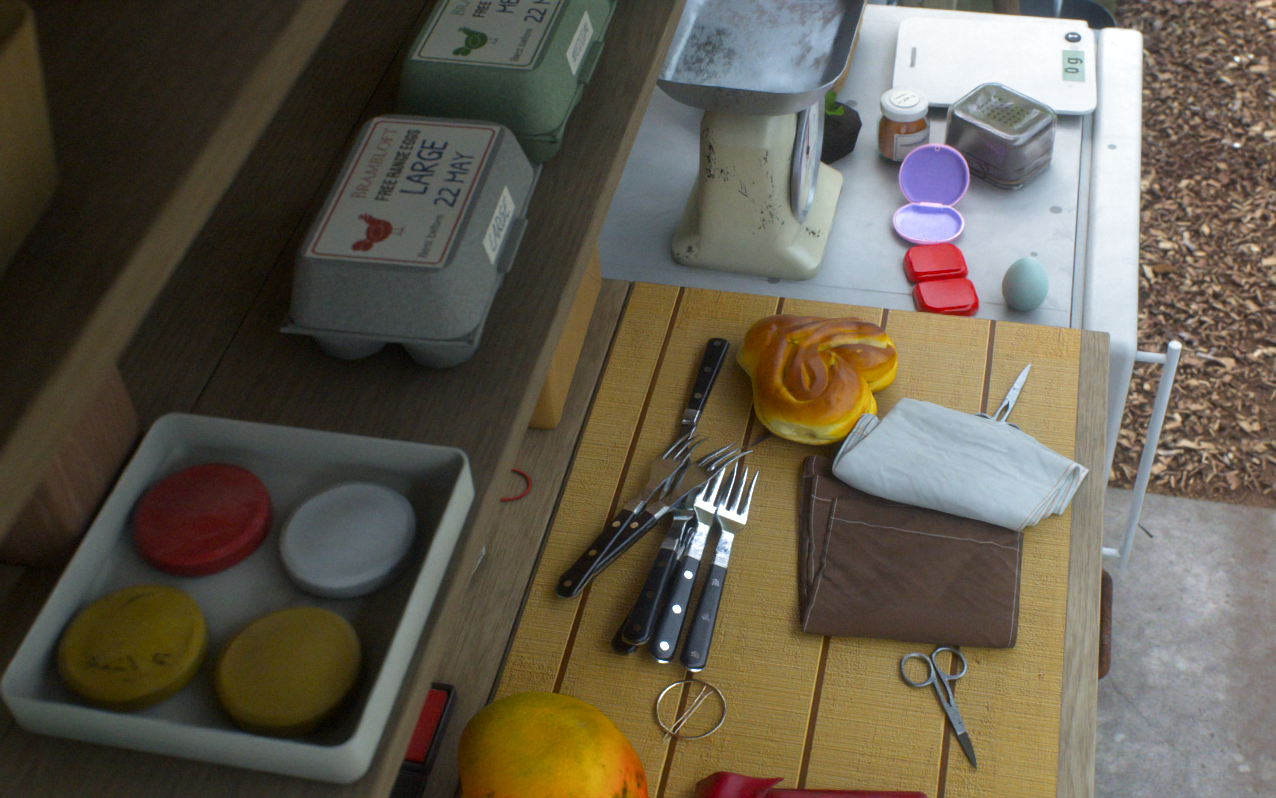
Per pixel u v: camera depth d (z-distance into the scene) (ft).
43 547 2.555
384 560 2.511
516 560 4.336
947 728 3.912
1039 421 4.608
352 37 3.638
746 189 5.035
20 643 2.490
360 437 2.633
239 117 1.774
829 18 5.052
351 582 2.488
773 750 3.888
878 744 3.888
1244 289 9.195
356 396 2.838
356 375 2.875
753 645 4.104
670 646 4.068
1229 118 10.370
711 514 4.377
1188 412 8.562
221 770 2.318
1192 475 8.295
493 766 3.506
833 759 3.864
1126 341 4.991
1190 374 8.806
